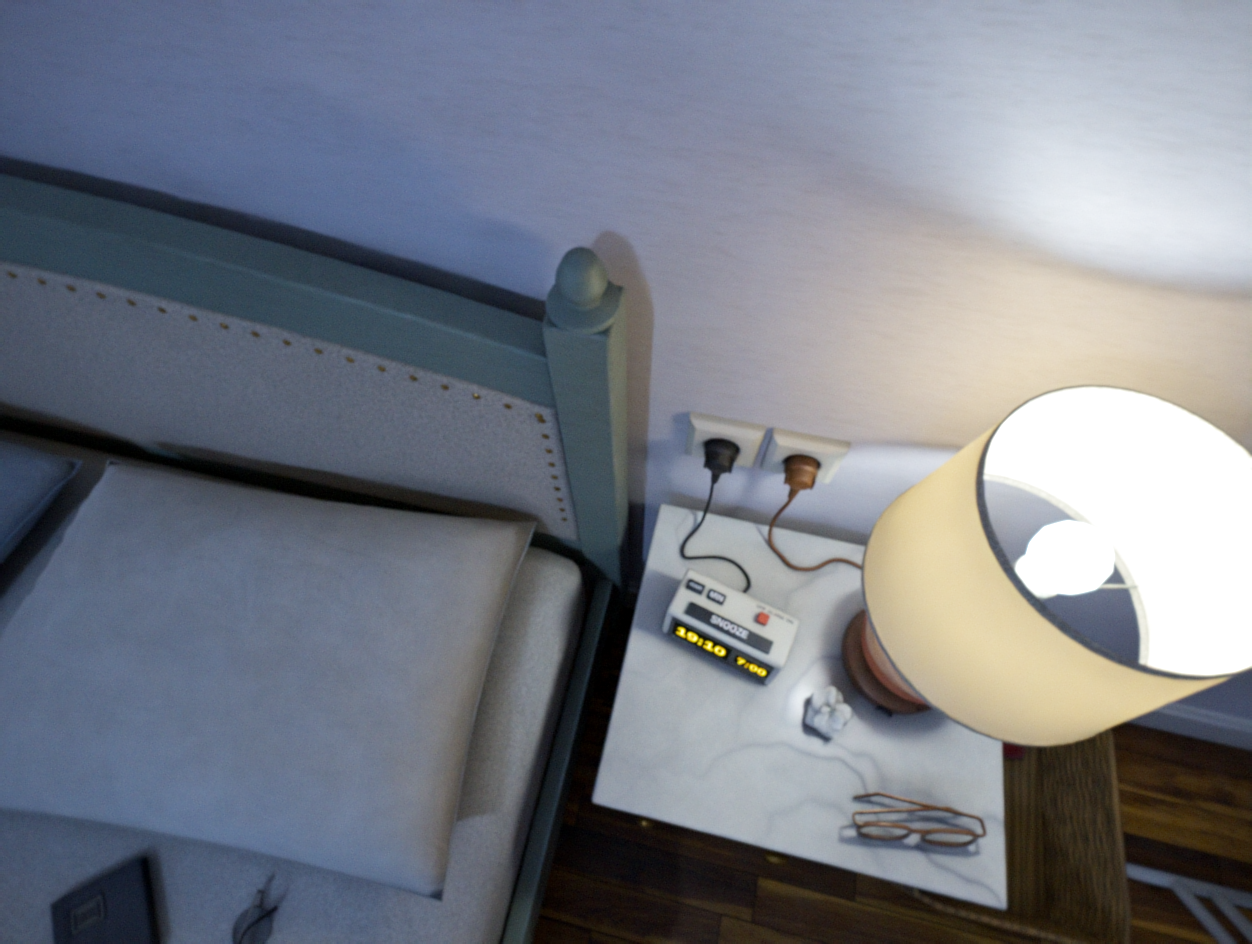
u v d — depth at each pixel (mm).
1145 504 521
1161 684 376
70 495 966
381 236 588
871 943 1145
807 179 442
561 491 790
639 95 417
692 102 413
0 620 875
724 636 731
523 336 567
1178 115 357
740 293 548
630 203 493
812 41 366
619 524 844
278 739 688
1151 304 466
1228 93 343
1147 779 1265
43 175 621
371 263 624
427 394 655
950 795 716
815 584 826
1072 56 344
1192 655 472
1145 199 401
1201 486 468
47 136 574
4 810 716
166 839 757
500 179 501
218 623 736
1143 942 1146
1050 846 1197
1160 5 317
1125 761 1280
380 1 402
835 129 407
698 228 499
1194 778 1266
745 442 723
